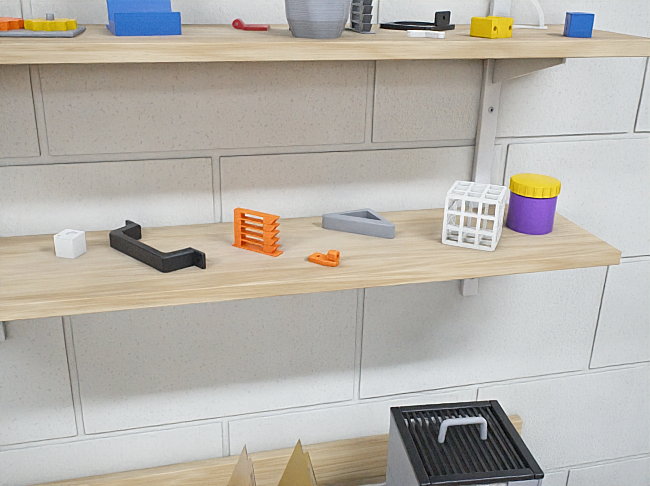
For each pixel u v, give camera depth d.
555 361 1.150
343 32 0.758
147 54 0.633
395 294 1.025
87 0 0.783
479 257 0.823
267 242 0.814
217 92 0.855
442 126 0.945
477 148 0.960
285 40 0.670
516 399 1.160
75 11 0.784
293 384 1.040
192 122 0.861
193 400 1.008
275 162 0.906
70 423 0.973
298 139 0.903
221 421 1.037
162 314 0.946
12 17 0.695
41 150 0.833
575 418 1.209
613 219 1.073
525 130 0.978
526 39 0.729
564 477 1.263
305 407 1.065
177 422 1.015
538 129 0.983
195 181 0.889
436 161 0.962
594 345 1.159
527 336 1.116
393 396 1.099
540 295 1.092
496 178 0.996
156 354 0.966
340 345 1.035
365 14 0.748
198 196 0.897
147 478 1.015
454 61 0.915
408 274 0.787
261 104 0.874
